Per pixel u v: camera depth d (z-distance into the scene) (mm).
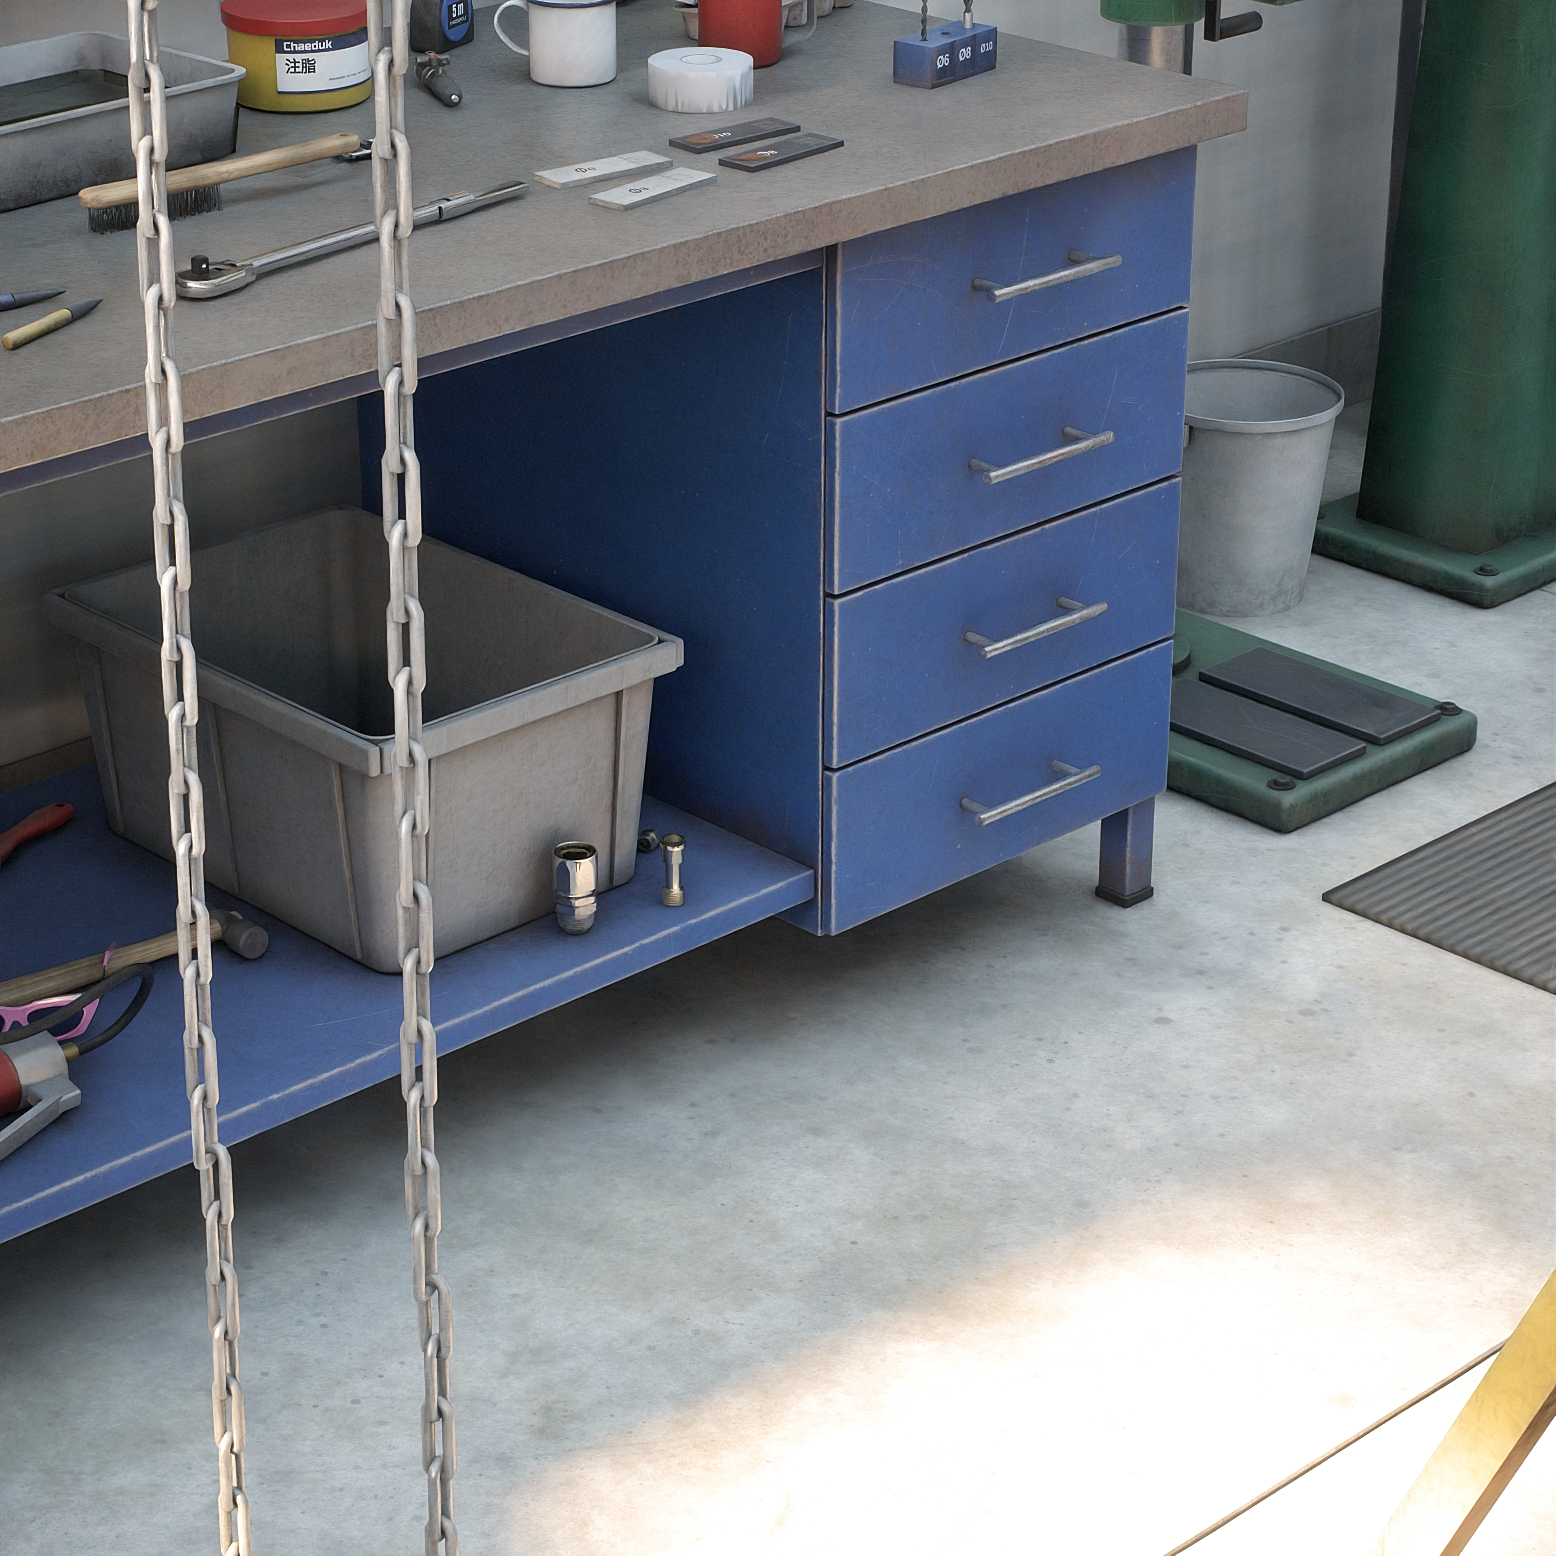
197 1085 1439
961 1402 3077
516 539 3734
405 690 1266
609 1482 2975
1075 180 3474
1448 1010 3694
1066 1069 3585
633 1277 3249
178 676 3387
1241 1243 3300
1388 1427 3045
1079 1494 2961
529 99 3508
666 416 3514
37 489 3831
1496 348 4615
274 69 3438
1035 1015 3684
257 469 4020
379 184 1203
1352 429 5253
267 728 3333
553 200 3199
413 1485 2971
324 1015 3278
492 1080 3565
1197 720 4195
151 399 1331
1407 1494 2438
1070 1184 3392
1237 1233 3316
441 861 3324
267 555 3683
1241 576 4593
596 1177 3402
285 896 3414
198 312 2914
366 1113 3508
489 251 3063
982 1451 3014
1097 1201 3365
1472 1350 3147
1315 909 3894
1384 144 5227
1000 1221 3334
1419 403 4708
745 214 3161
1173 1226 3326
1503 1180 3398
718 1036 3644
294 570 3710
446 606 3645
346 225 3130
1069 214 3482
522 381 3655
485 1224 3329
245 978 3341
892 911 3890
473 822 3334
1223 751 4146
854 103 3495
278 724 3291
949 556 3519
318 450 4071
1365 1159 3432
